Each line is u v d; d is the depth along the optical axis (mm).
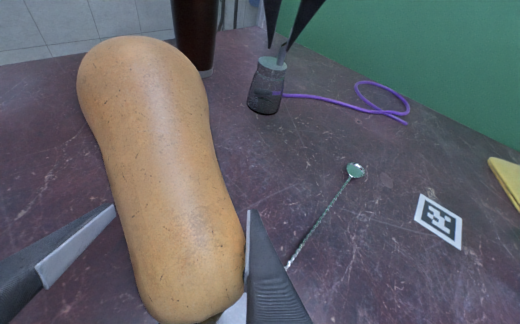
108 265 206
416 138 487
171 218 78
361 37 629
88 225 79
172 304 74
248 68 543
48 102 327
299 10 267
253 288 59
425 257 285
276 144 373
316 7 259
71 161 270
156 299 75
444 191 384
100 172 268
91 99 85
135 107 83
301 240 264
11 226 210
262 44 673
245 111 418
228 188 292
